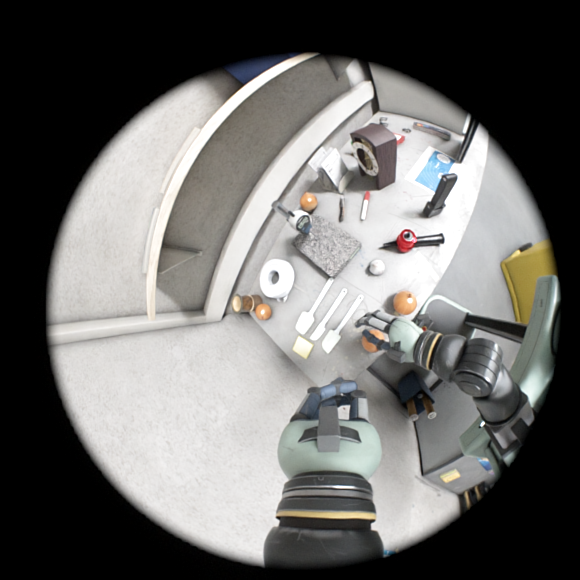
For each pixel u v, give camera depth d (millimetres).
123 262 195
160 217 135
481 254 593
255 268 709
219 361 496
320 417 81
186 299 487
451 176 122
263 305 612
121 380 168
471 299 715
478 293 665
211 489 126
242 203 410
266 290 587
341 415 589
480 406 62
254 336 757
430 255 327
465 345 104
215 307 599
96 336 145
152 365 287
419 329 174
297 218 322
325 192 476
